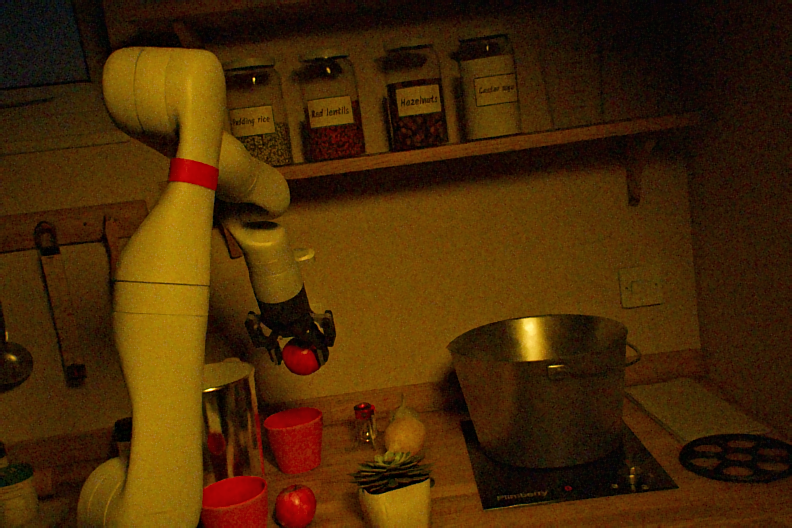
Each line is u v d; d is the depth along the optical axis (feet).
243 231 3.934
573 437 4.661
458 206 5.775
